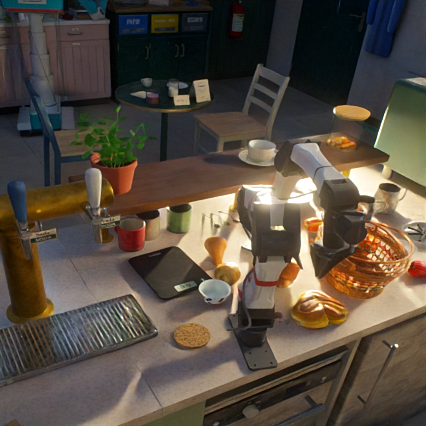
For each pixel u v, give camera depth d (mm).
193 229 1736
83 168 3881
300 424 1674
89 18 4523
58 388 1144
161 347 1269
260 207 1058
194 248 1641
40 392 1131
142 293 1437
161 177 1636
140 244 1594
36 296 1279
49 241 1621
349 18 4990
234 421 1417
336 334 1349
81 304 1382
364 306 1454
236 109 5233
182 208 1731
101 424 1073
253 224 1079
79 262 1539
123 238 1567
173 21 4857
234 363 1240
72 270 1504
